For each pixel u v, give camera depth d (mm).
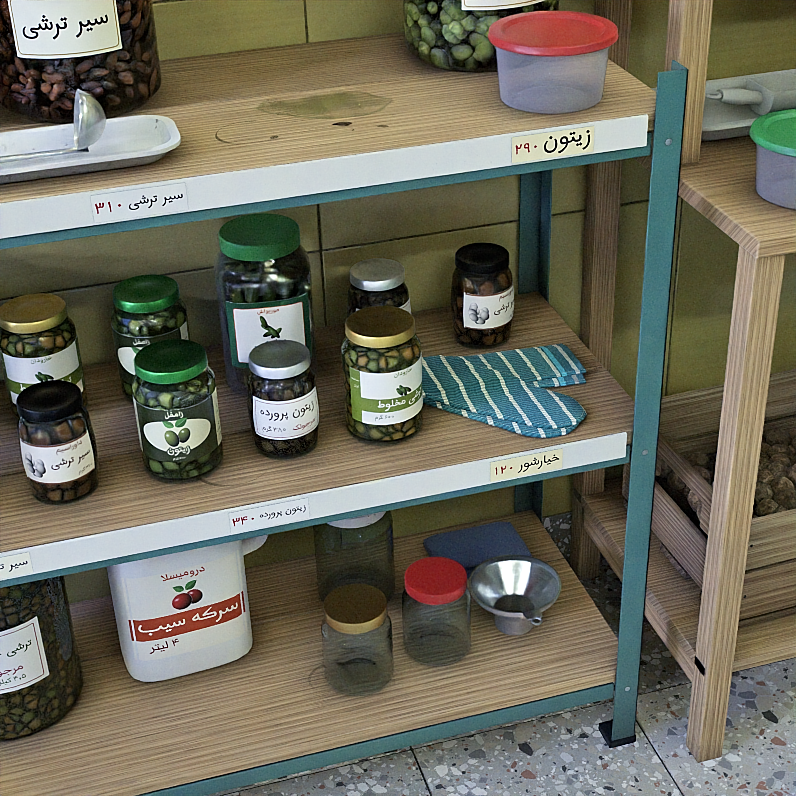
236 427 1579
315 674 1747
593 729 1828
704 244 1901
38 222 1229
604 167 1748
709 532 1616
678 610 1787
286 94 1435
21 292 1653
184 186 1250
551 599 1781
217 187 1261
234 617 1735
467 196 1760
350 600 1691
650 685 1896
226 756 1631
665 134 1368
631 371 1973
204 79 1487
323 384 1655
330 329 1773
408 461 1507
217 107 1408
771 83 1691
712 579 1630
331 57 1539
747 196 1470
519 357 1676
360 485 1474
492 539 1943
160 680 1742
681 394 1918
